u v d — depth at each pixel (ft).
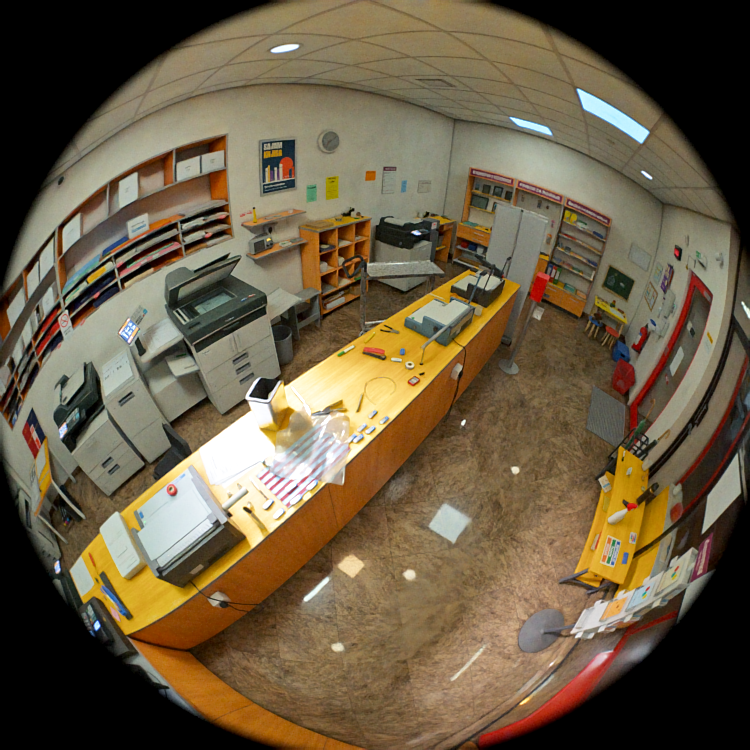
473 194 15.084
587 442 7.930
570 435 8.157
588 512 6.096
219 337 6.608
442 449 7.747
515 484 6.945
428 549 5.712
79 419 3.678
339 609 4.572
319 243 10.518
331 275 11.456
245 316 6.993
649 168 3.456
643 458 5.703
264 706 1.599
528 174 12.185
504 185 13.539
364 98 7.788
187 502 2.679
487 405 9.005
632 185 7.763
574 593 4.350
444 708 2.154
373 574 5.241
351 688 2.930
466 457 7.575
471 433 8.177
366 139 9.429
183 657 1.845
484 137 12.245
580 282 13.733
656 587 1.067
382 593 4.917
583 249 12.558
